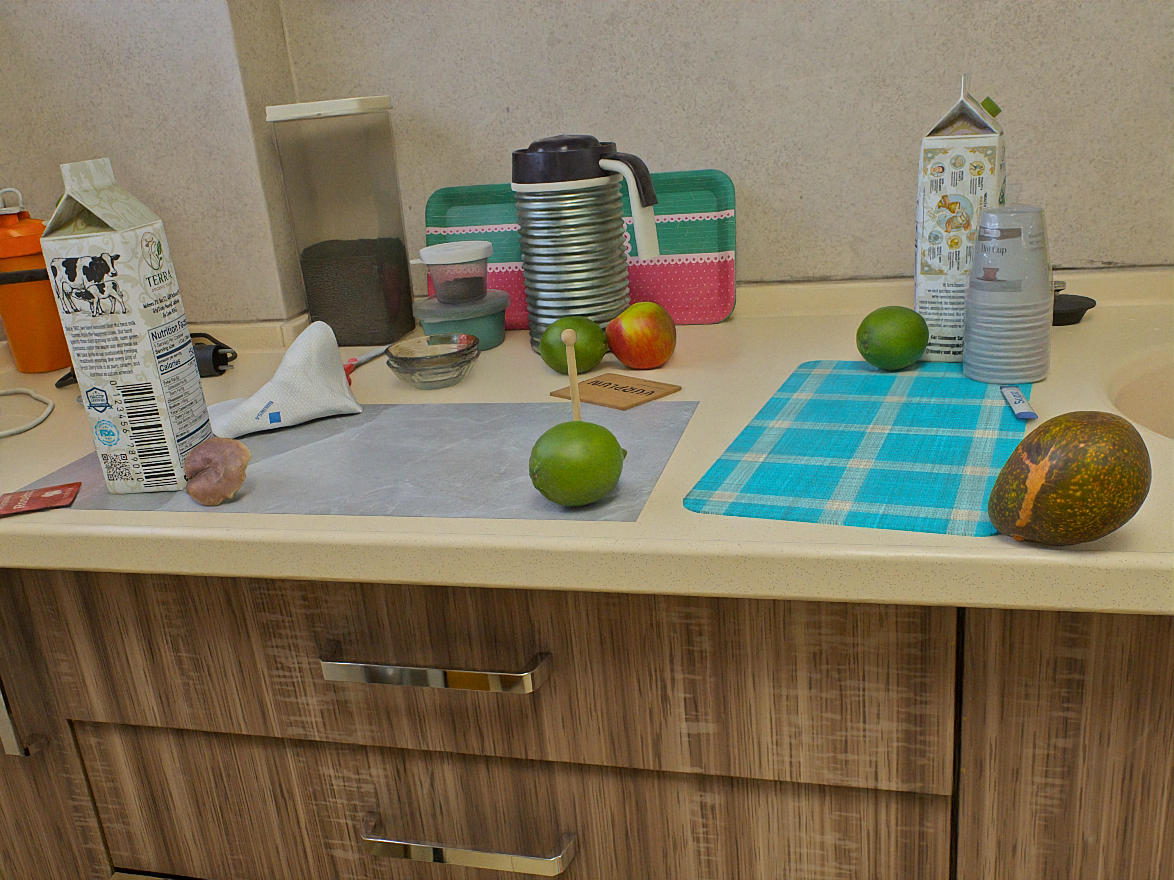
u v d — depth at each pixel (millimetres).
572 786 846
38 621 922
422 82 1322
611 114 1276
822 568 656
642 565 688
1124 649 692
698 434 889
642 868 856
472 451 898
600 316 1159
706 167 1268
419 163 1358
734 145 1251
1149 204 1160
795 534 684
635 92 1260
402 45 1312
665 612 759
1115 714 709
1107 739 716
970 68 1160
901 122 1196
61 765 991
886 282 1242
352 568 748
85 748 975
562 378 1097
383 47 1319
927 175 974
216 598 862
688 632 760
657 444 872
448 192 1345
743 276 1301
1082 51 1128
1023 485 611
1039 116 1159
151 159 1320
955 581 637
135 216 834
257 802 942
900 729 743
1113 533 644
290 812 936
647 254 1119
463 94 1313
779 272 1288
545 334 1094
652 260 1293
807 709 756
